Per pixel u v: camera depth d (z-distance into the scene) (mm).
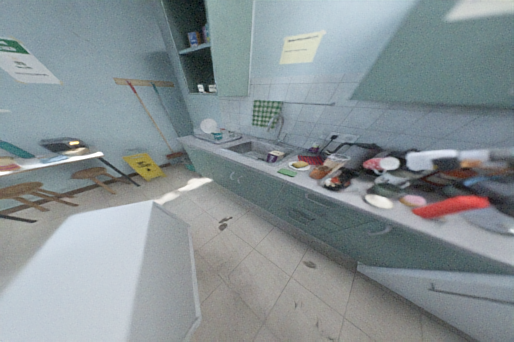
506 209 420
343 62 638
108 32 993
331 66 672
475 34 299
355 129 789
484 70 320
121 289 375
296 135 1052
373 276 820
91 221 568
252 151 1338
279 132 1054
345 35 580
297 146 1117
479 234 426
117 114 1334
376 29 525
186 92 1529
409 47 358
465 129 556
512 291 395
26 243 1042
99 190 1613
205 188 1685
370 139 778
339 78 679
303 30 644
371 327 697
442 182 637
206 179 1861
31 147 1110
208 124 1263
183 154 2113
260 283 850
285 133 1100
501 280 407
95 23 935
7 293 363
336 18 563
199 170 1657
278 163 831
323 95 768
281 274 895
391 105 636
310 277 883
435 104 558
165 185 1724
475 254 386
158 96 1397
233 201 1491
